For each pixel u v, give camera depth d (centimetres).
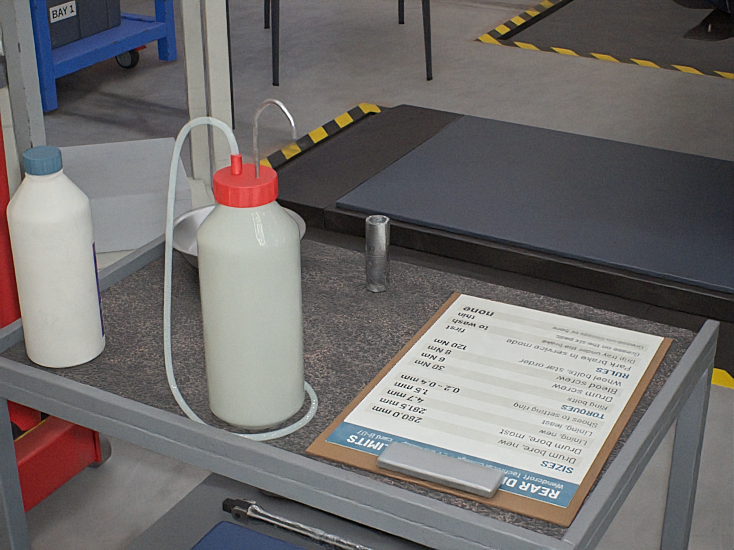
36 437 163.6
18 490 122.3
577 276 232.0
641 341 118.3
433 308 125.3
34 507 171.2
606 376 112.5
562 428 104.9
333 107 325.6
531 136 290.5
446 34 389.5
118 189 209.2
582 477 98.5
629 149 282.6
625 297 228.7
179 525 148.4
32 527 167.2
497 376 112.6
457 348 117.2
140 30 346.8
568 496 96.3
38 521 168.4
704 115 319.1
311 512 150.6
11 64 168.6
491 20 404.8
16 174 194.3
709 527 166.7
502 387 110.9
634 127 310.9
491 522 91.6
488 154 279.9
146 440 106.4
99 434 177.8
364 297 127.6
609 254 232.4
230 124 199.6
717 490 174.1
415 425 105.4
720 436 186.4
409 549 144.2
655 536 165.0
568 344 117.8
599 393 109.9
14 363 112.8
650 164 274.1
